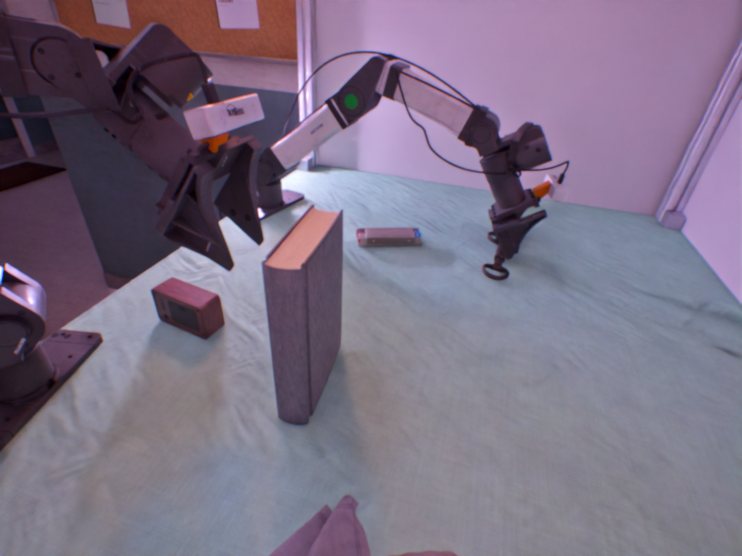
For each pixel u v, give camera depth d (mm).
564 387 551
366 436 471
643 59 926
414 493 417
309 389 464
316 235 425
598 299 736
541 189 766
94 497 397
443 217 1006
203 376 534
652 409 527
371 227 937
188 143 414
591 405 527
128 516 384
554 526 397
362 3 1036
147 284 702
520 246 896
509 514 404
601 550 381
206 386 521
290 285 369
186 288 597
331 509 400
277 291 374
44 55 337
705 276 826
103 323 611
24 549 357
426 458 451
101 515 384
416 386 539
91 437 452
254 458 441
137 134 402
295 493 411
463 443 470
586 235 961
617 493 429
